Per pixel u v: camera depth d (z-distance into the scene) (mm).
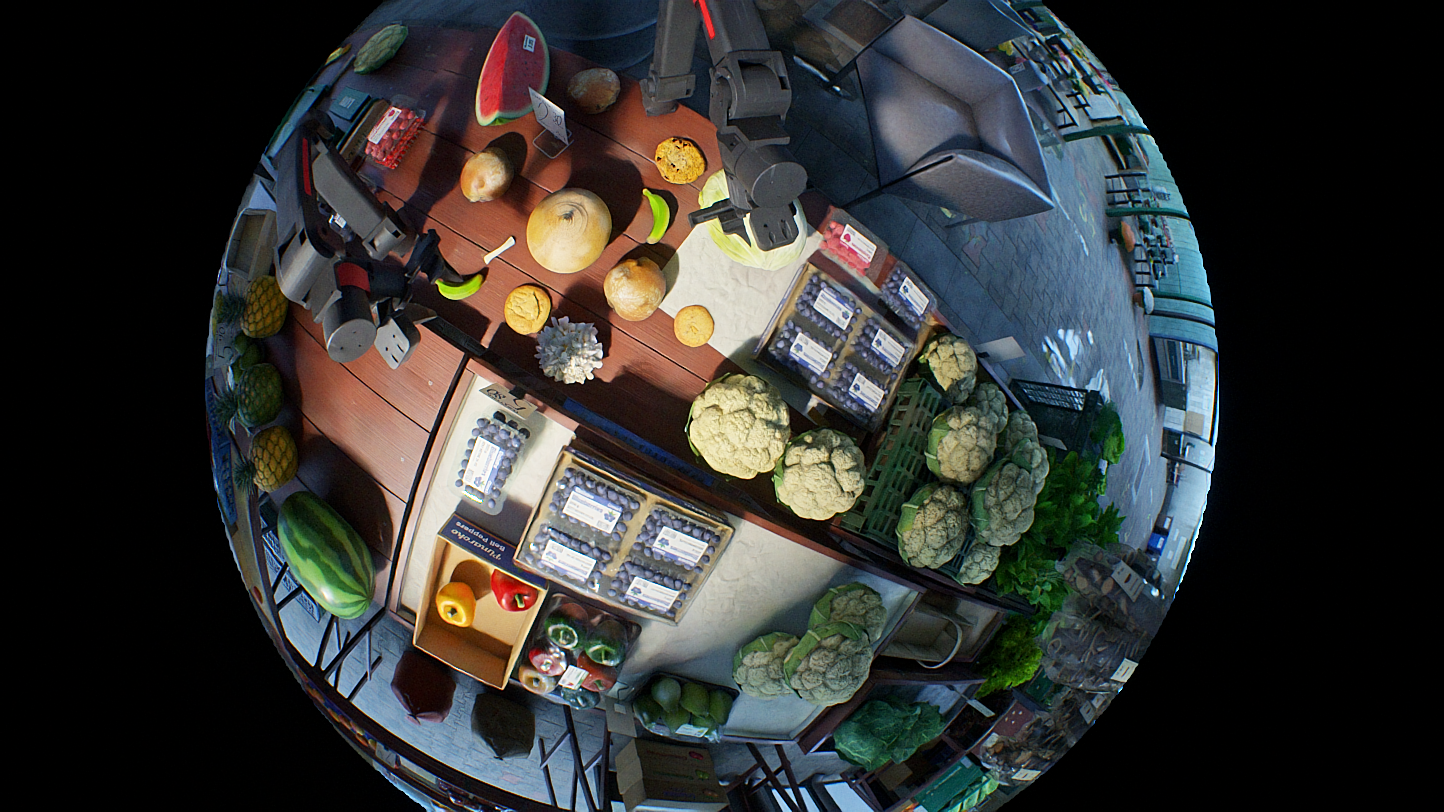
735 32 302
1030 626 1228
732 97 336
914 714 803
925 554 666
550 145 625
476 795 632
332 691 537
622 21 1018
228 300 202
